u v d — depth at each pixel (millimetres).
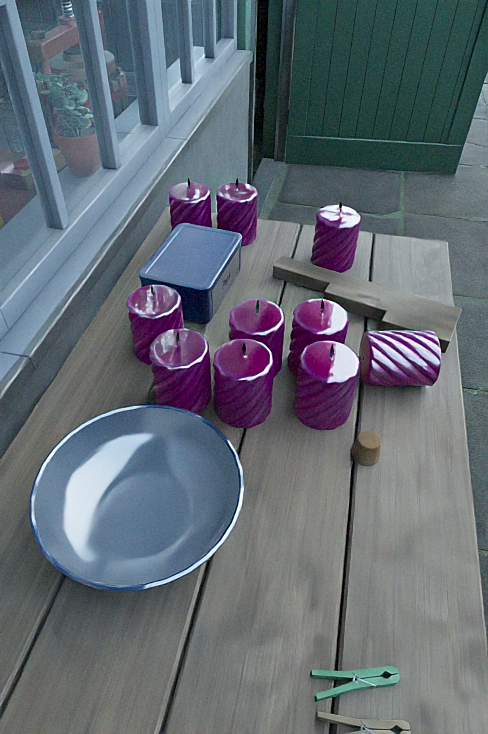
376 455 613
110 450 607
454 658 477
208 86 1463
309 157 2947
